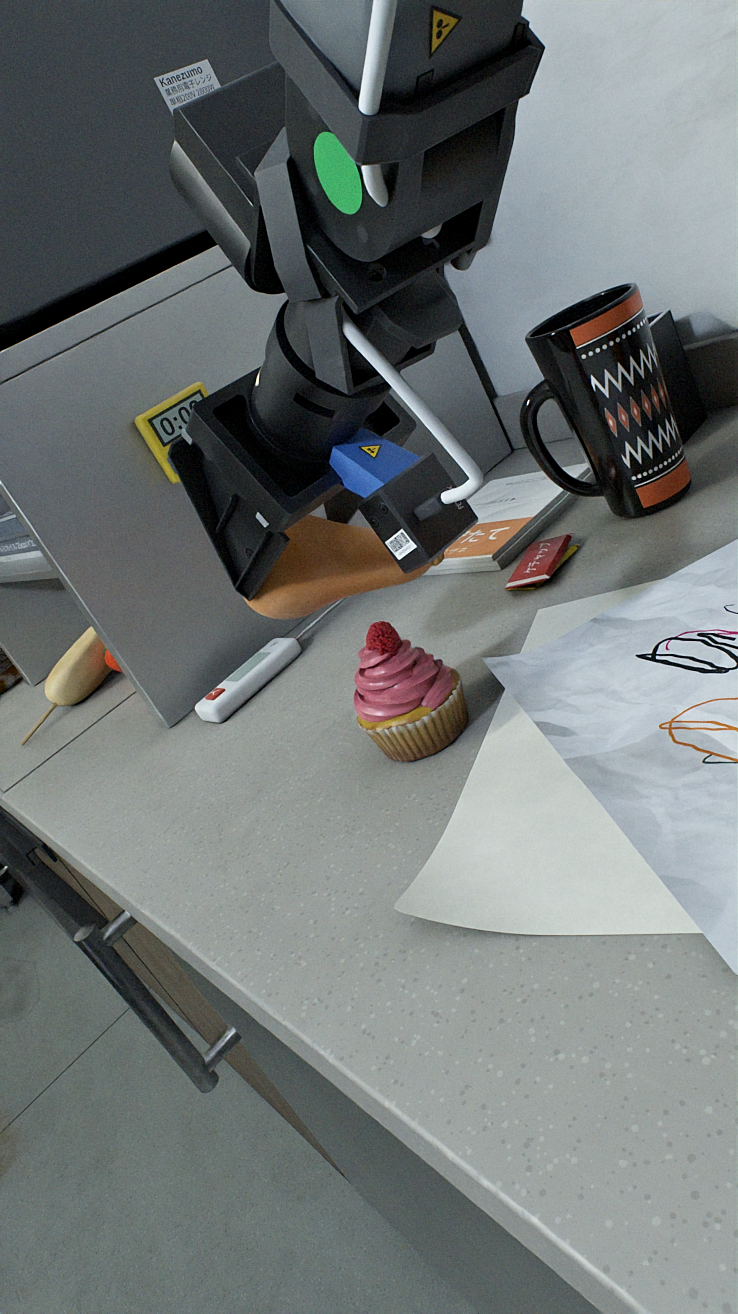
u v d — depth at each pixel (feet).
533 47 0.823
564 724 1.448
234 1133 4.408
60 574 2.214
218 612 2.453
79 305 2.533
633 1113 0.848
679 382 2.344
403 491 1.313
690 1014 0.908
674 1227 0.748
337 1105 2.125
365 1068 1.054
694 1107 0.825
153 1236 4.117
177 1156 4.459
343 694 2.026
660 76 2.090
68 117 2.228
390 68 0.753
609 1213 0.782
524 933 1.111
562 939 1.079
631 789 1.238
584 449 2.048
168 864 1.731
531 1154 0.862
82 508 2.219
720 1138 0.790
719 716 1.293
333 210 0.980
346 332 1.094
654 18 2.027
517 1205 0.827
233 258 1.192
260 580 1.555
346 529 1.649
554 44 2.219
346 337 1.132
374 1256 3.521
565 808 1.289
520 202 2.557
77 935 2.533
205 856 1.688
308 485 1.410
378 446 1.365
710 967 0.945
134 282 2.718
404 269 1.035
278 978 1.275
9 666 4.131
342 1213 3.747
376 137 0.790
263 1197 4.005
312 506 1.381
